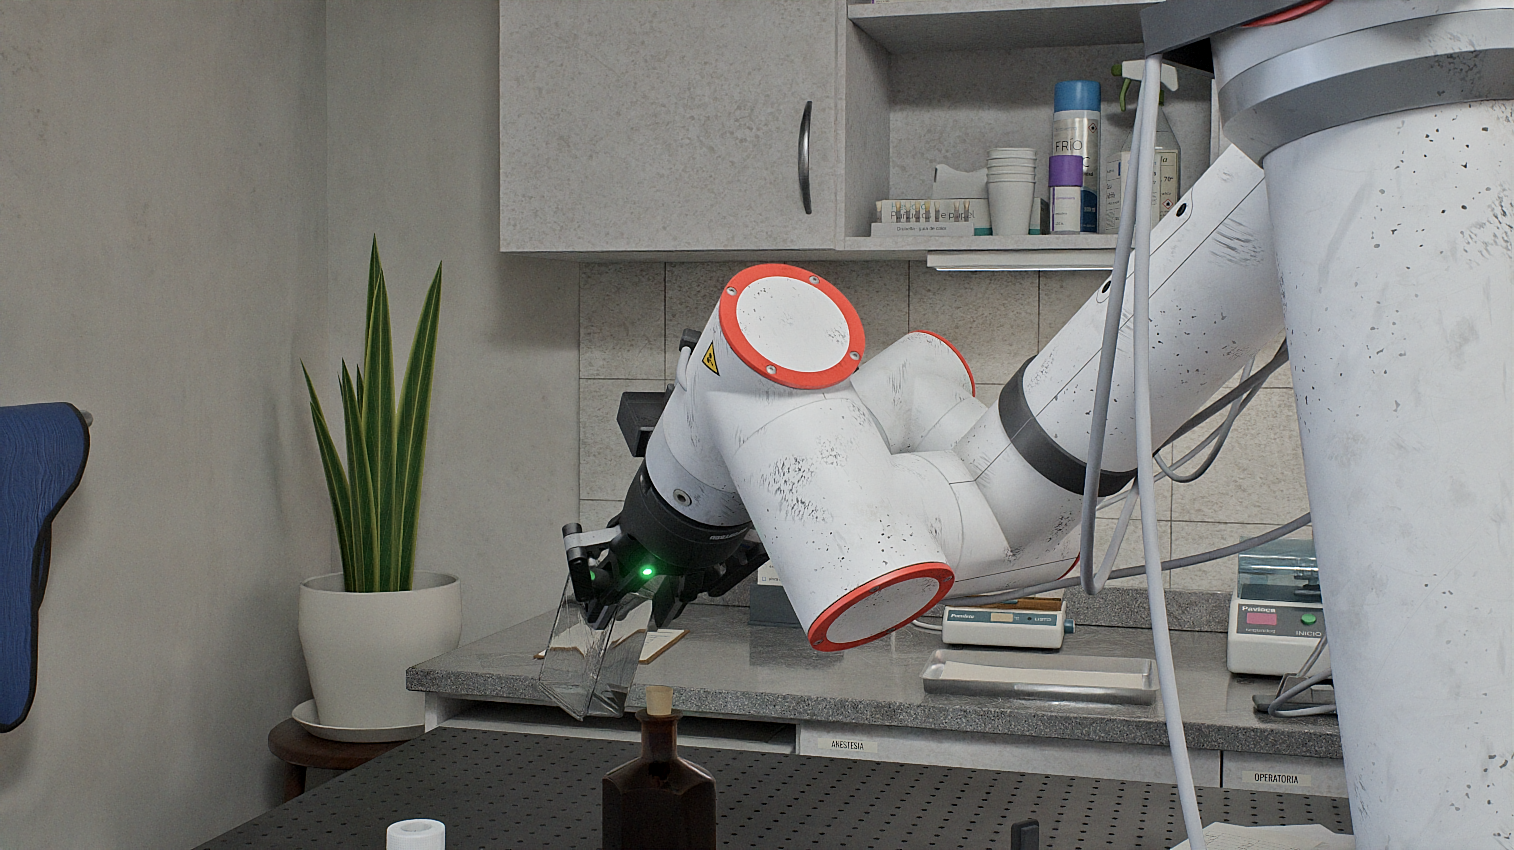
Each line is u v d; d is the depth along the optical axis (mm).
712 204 2236
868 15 2187
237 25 2515
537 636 2309
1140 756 1863
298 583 2710
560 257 2457
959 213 2276
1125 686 1991
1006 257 2163
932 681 1951
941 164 2339
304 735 2448
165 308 2358
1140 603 2396
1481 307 494
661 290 2604
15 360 2070
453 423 2727
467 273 2707
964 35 2319
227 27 2490
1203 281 728
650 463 908
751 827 1497
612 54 2267
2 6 2036
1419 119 501
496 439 2707
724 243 2234
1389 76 496
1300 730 1786
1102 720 1844
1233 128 548
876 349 2511
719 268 2575
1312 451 534
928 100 2465
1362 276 509
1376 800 514
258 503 2594
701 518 901
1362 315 509
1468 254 496
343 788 1617
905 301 2494
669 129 2249
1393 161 503
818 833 1480
